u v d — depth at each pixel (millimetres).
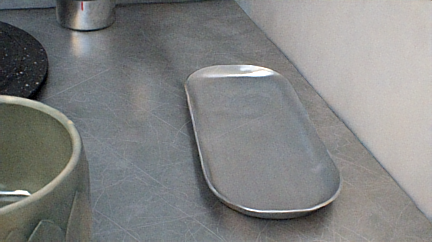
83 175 313
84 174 314
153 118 498
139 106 514
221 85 551
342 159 464
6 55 538
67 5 628
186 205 405
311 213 399
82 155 315
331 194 412
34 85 513
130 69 572
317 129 499
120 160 445
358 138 534
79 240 316
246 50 625
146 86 545
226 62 597
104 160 444
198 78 547
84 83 543
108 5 641
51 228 289
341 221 401
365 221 402
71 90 531
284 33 669
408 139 461
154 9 708
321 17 580
